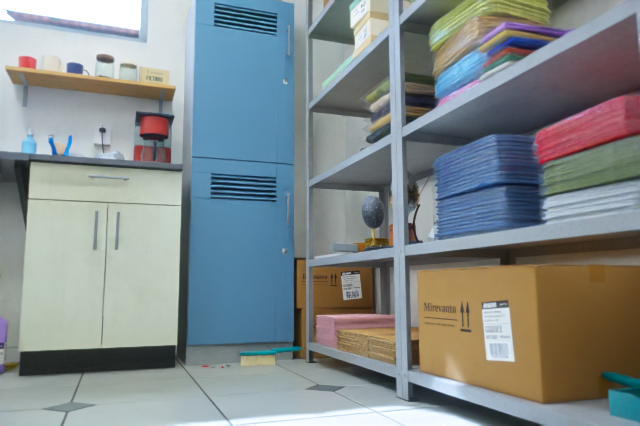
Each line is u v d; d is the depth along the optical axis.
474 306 1.409
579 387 1.220
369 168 2.350
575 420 1.055
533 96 1.472
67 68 2.733
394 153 1.792
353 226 3.140
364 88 2.460
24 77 2.626
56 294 2.204
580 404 1.179
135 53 2.943
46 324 2.179
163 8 3.026
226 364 2.401
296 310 2.745
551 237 1.131
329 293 2.734
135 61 2.938
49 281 2.201
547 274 1.228
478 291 1.397
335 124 3.301
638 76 1.338
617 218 0.983
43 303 2.185
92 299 2.247
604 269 1.289
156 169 2.405
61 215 2.246
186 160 2.760
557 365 1.206
